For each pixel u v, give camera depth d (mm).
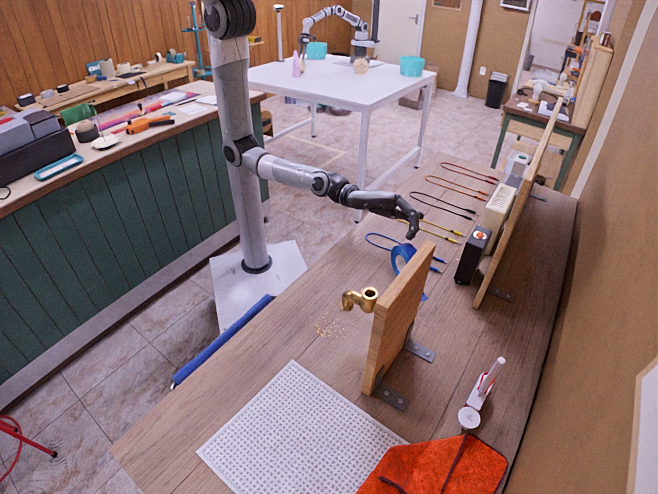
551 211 1168
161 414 628
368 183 2957
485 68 4732
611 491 244
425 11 4767
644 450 222
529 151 3114
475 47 4655
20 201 1113
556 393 542
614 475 253
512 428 606
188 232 1926
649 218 438
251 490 531
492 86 4502
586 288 654
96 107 2983
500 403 647
